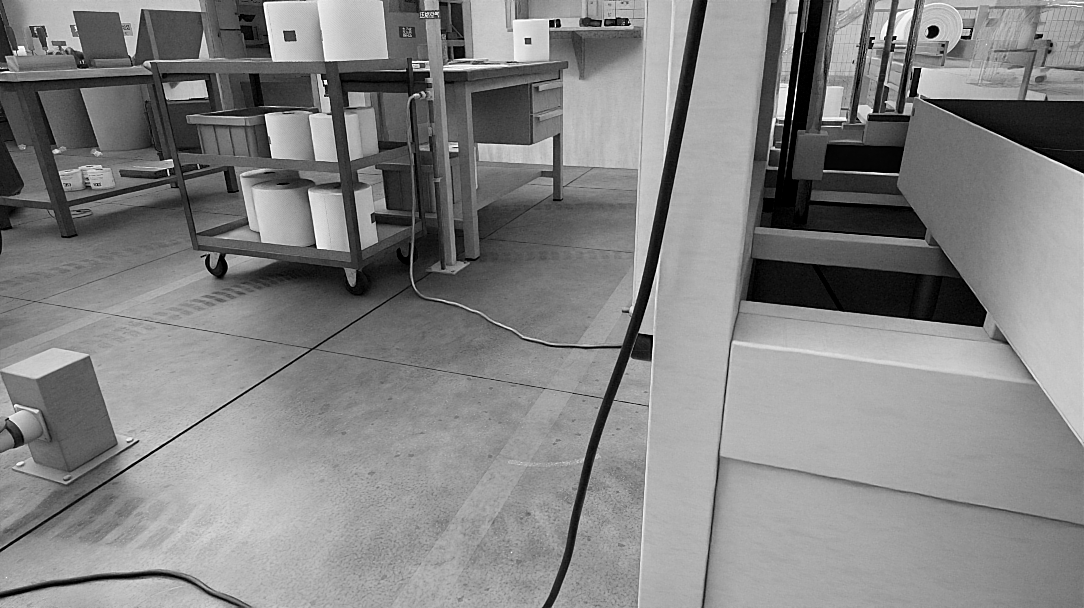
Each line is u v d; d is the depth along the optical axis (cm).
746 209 46.8
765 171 113.8
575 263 278.1
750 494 53.4
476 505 133.1
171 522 129.4
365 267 276.4
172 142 242.6
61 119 602.3
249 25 777.1
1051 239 41.0
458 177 307.2
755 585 56.6
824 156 98.1
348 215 227.1
